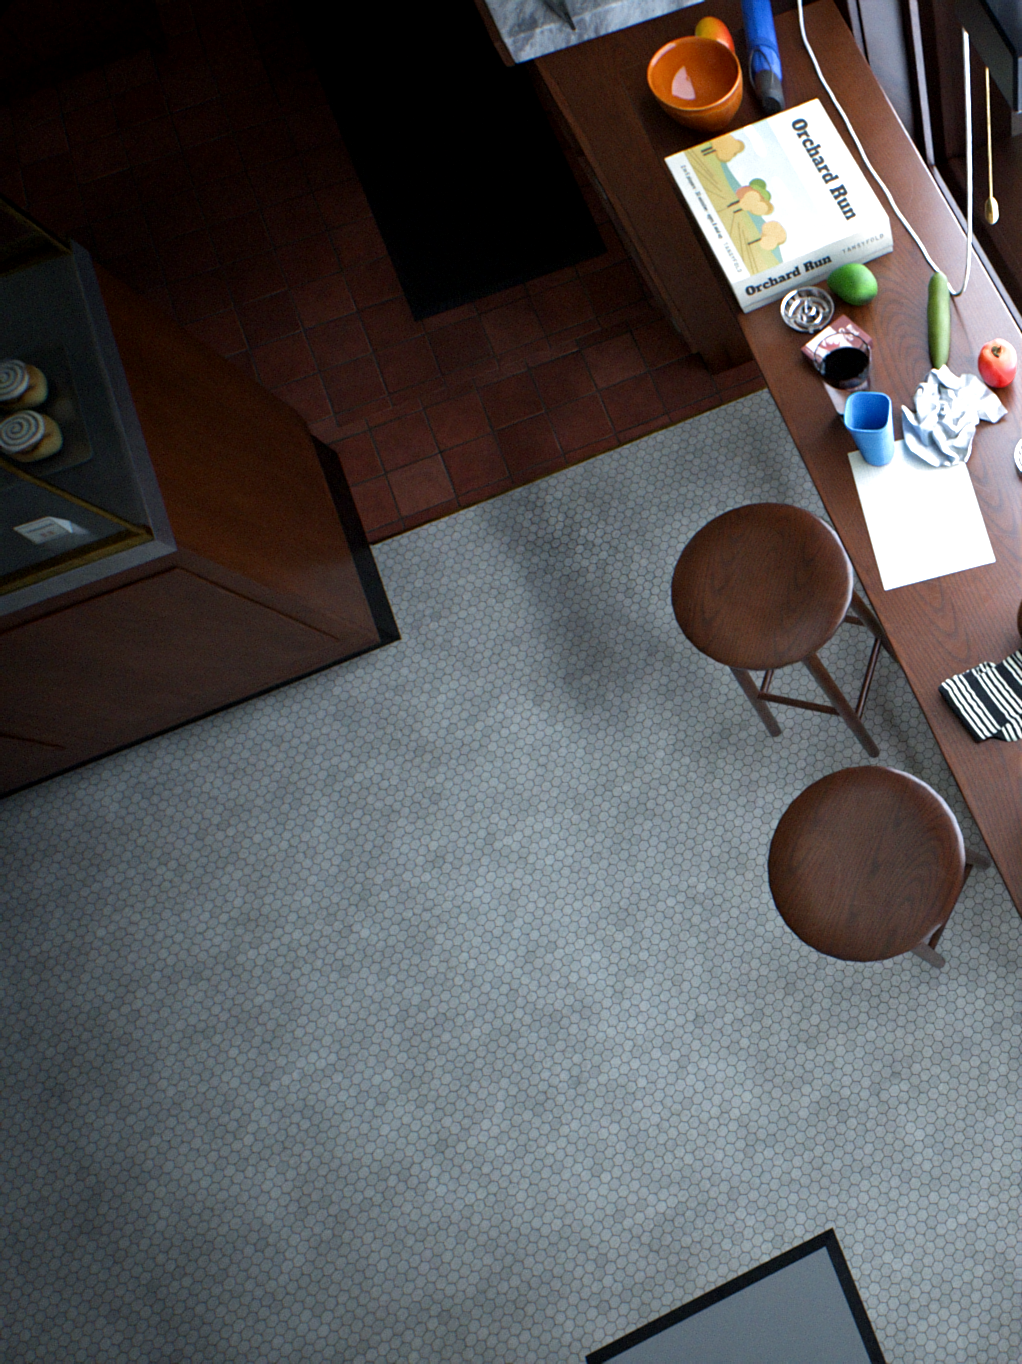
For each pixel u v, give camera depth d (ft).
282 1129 6.256
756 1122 6.290
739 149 4.227
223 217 8.133
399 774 6.884
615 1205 6.150
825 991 6.514
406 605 7.228
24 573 4.947
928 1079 6.371
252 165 8.277
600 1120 6.284
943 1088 6.356
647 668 7.111
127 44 8.496
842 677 7.105
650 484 7.513
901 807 4.604
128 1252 6.065
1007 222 5.716
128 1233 6.093
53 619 5.288
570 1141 6.249
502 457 7.575
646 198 6.019
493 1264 6.056
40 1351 5.915
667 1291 6.023
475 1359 5.919
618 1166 6.211
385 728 6.973
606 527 7.412
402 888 6.670
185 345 6.210
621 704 7.036
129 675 5.966
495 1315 5.982
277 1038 6.404
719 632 4.830
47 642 5.423
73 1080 6.328
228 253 8.039
